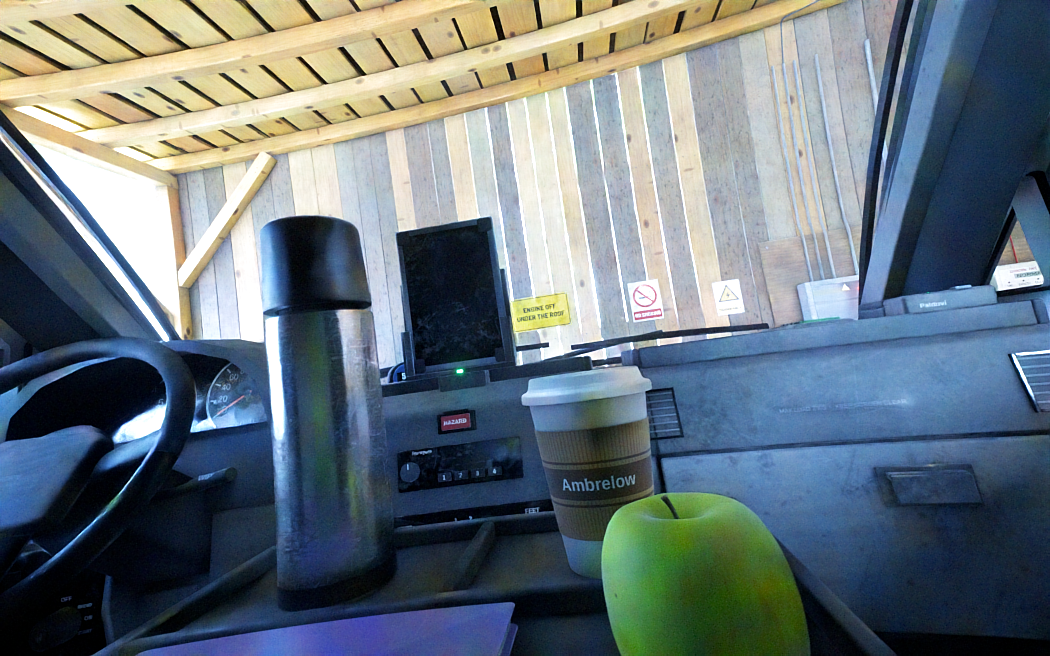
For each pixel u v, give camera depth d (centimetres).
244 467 91.0
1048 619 71.6
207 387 100.1
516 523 43.5
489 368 85.3
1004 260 329.3
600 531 33.0
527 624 29.0
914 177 101.1
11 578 92.1
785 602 20.5
